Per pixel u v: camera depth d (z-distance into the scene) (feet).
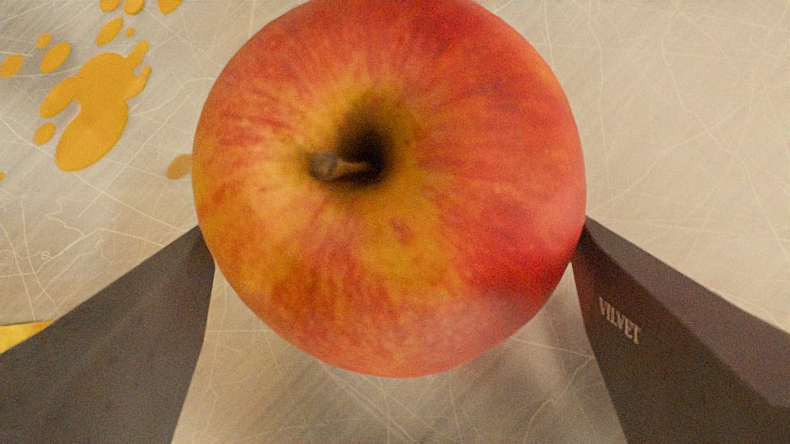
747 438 0.255
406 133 0.321
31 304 0.554
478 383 0.505
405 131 0.322
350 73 0.323
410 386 0.511
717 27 0.518
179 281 0.358
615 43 0.525
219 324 0.534
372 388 0.514
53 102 0.573
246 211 0.323
